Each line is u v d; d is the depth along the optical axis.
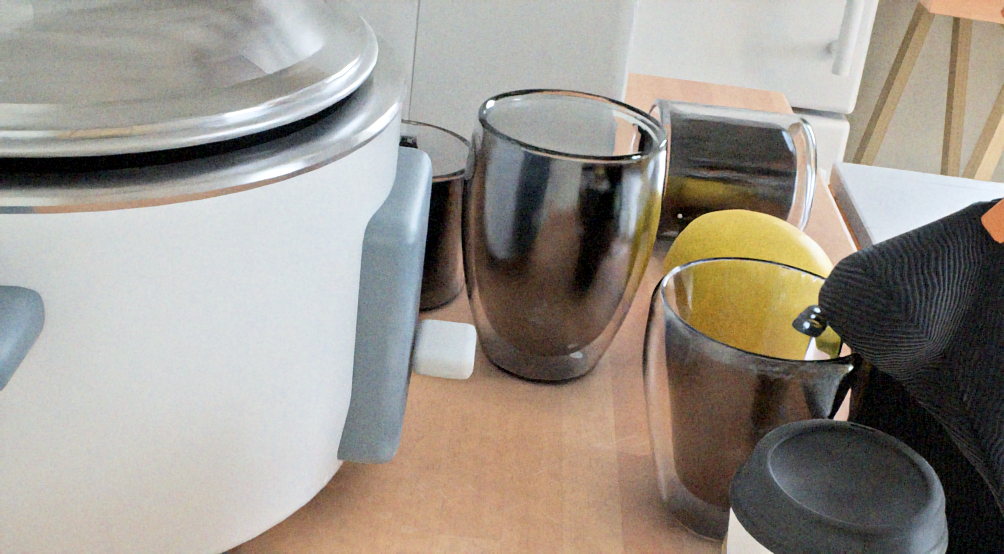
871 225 0.858
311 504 0.539
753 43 1.744
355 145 0.440
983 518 0.547
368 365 0.490
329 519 0.532
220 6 0.435
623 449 0.601
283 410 0.457
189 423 0.430
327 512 0.536
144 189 0.385
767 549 0.390
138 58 0.405
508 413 0.616
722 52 1.751
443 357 0.518
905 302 0.478
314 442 0.482
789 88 1.770
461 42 0.754
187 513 0.447
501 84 0.764
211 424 0.435
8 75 0.388
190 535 0.454
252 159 0.412
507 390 0.634
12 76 0.389
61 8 0.407
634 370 0.664
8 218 0.374
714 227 0.653
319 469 0.497
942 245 0.485
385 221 0.471
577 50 0.755
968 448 0.499
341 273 0.460
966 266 0.486
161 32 0.413
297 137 0.432
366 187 0.459
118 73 0.400
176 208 0.393
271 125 0.418
